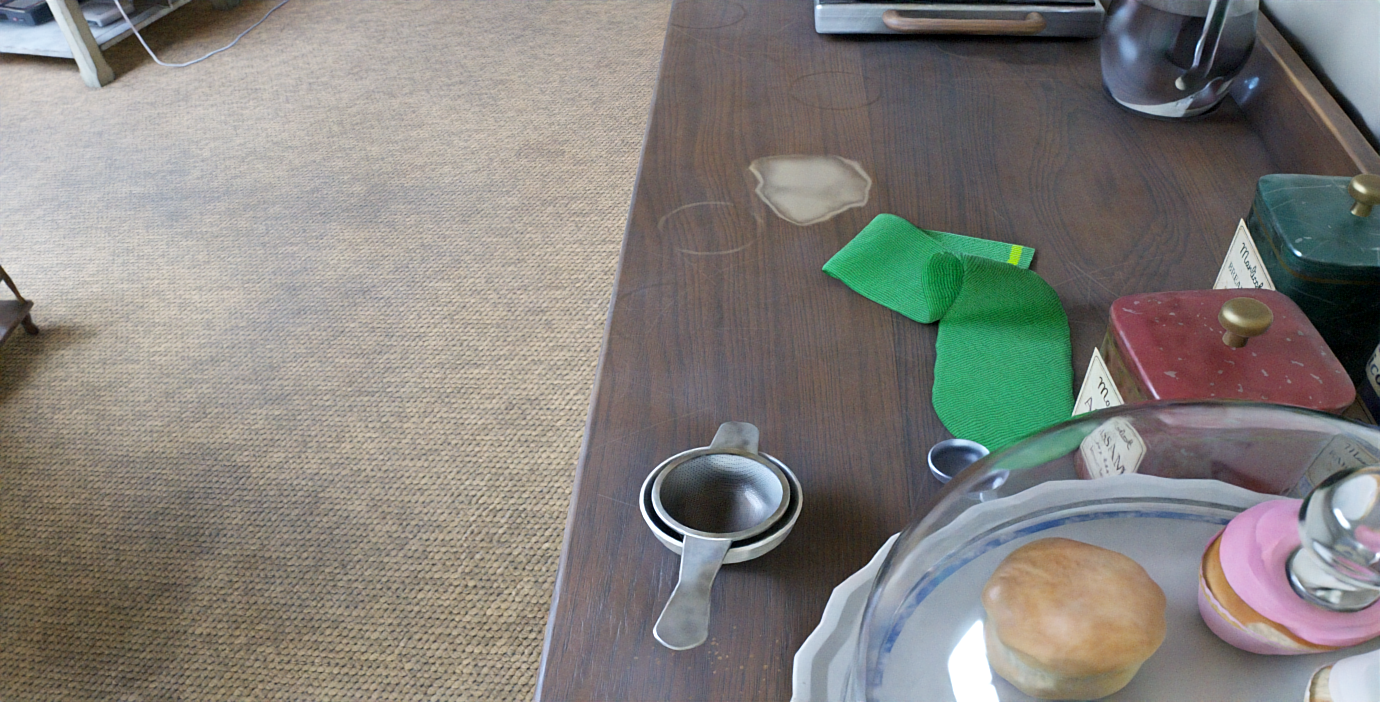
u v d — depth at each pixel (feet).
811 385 2.080
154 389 6.192
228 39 9.858
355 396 6.064
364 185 7.715
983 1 3.044
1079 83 2.929
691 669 1.629
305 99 8.792
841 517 1.837
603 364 2.153
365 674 4.706
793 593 1.725
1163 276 2.276
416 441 5.780
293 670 4.731
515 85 8.734
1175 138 2.696
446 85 8.809
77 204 7.799
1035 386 2.032
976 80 2.957
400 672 4.709
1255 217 1.891
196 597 5.054
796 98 2.914
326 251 7.128
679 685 1.609
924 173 2.610
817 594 1.721
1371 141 2.365
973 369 2.077
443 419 5.895
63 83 9.437
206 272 7.033
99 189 7.938
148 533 5.367
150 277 7.031
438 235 7.191
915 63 3.045
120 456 5.791
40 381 6.298
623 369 2.139
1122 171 2.587
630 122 8.176
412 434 5.820
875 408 2.025
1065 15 3.029
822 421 2.007
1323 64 2.580
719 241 2.438
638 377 2.120
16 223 7.663
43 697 4.639
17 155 8.459
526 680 4.657
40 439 5.919
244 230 7.378
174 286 6.939
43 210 7.772
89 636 4.893
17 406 6.139
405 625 4.899
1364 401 1.584
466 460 5.660
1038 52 3.077
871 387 2.068
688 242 2.441
